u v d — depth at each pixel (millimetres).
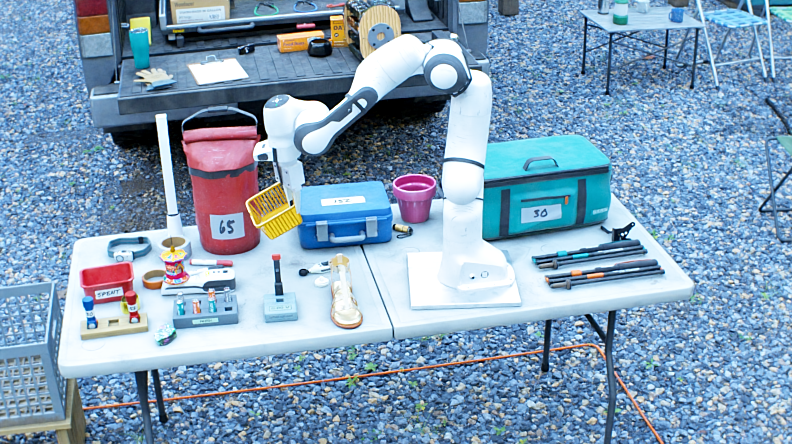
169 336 2722
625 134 5934
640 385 3740
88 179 5517
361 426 3579
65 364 2643
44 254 4754
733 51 7382
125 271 2999
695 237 4775
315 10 5046
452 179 2718
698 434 3468
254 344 2723
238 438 3521
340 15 5005
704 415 3571
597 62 7137
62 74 7223
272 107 2714
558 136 3392
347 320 2787
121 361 2662
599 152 3271
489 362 3905
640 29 6327
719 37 7709
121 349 2704
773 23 8118
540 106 6367
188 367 3915
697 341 3980
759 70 7003
